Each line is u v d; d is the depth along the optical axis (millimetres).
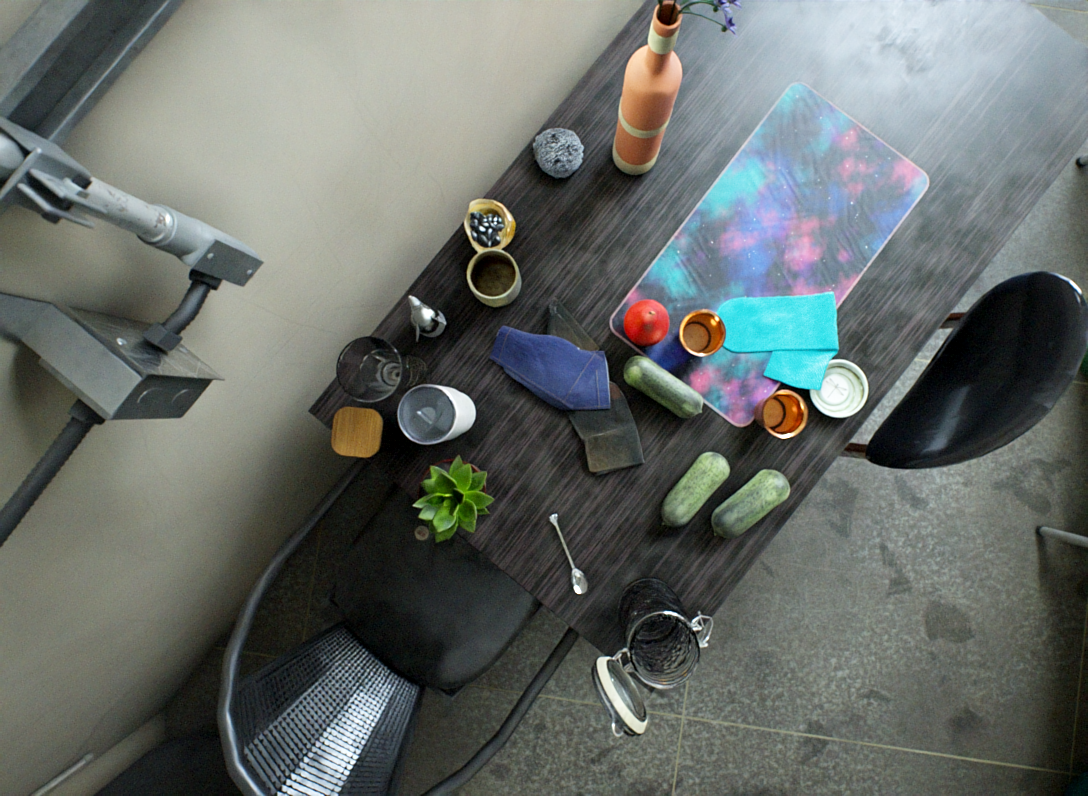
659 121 691
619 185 844
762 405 798
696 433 828
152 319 514
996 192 842
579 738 1514
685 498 776
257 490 1014
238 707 821
